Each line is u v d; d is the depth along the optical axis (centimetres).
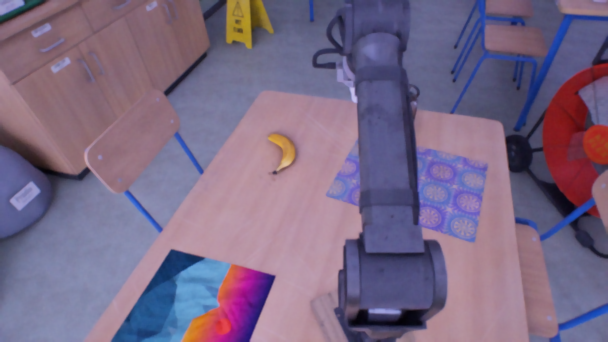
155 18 236.8
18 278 163.5
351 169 96.4
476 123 108.1
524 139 183.8
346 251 30.3
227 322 68.5
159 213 187.1
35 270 166.1
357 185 92.2
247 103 256.2
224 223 85.6
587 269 153.6
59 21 174.2
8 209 171.0
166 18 247.0
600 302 143.3
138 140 110.5
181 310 70.6
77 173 198.4
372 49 36.7
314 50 309.4
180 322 68.9
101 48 200.0
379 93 35.2
